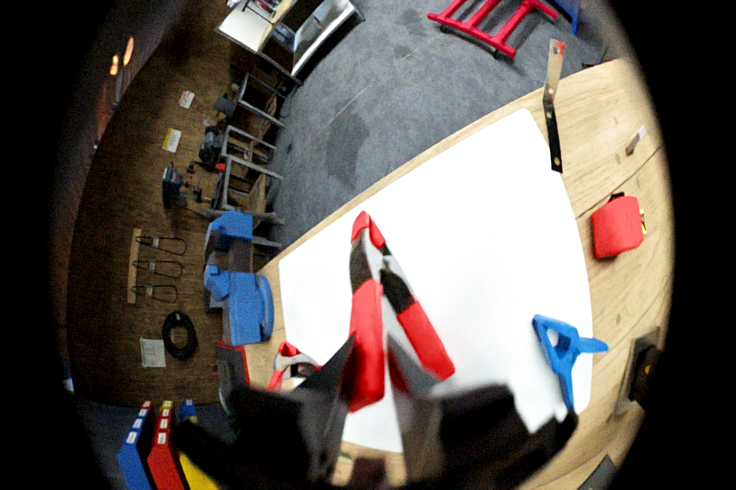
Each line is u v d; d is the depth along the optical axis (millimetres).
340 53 1893
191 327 1255
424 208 228
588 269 90
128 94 646
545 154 130
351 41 1797
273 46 2263
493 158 175
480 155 186
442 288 205
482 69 885
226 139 1845
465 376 172
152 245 1054
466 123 976
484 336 167
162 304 1074
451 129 1040
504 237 164
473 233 188
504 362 146
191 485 203
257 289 443
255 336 395
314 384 66
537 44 553
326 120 1844
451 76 1039
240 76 2458
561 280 114
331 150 1728
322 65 2108
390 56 1399
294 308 374
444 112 1073
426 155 234
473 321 177
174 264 1286
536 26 511
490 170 178
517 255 153
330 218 335
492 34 796
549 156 127
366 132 1480
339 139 1676
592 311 79
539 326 108
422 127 1172
